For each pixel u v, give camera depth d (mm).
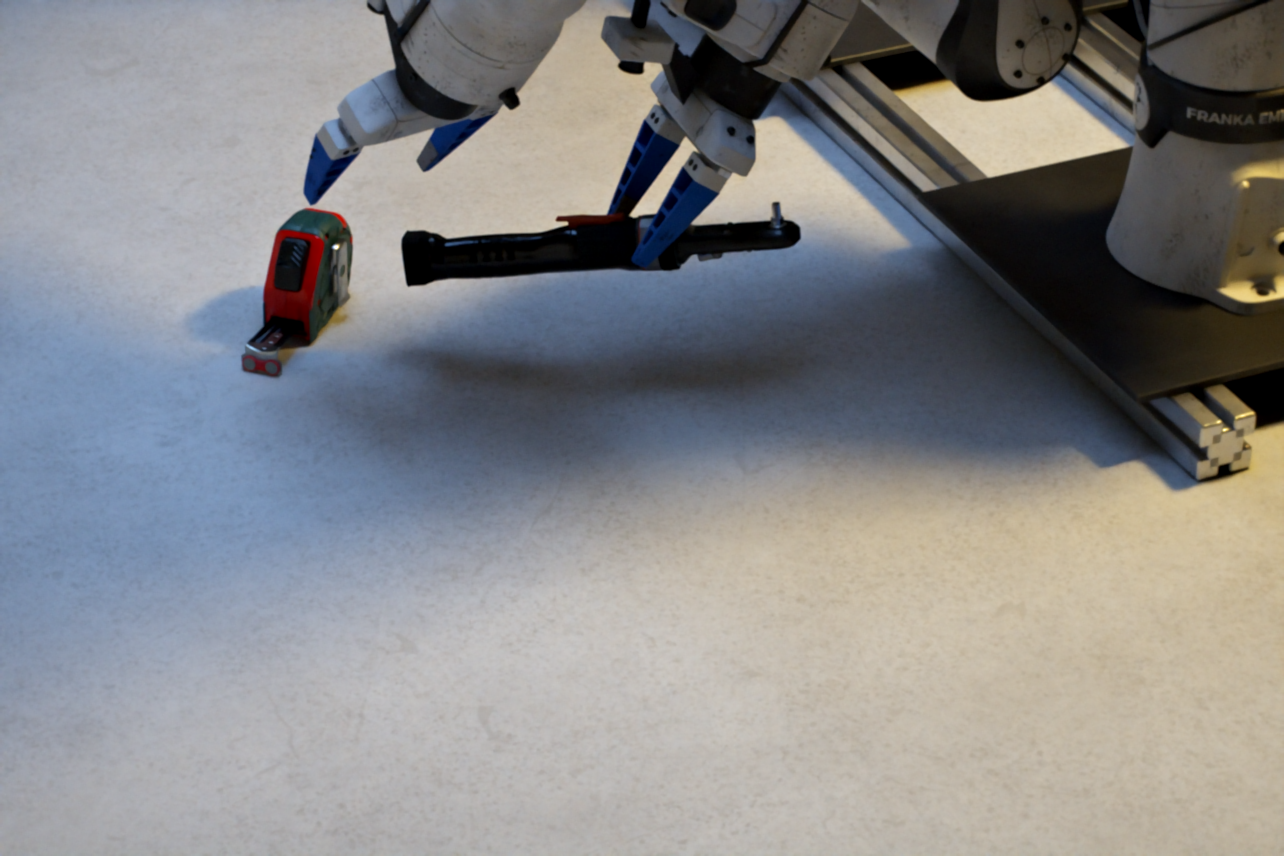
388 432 2184
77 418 2199
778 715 1930
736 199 2446
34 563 2060
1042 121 2548
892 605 2021
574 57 2641
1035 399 2216
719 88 2140
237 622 2008
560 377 2240
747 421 2194
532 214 2428
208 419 2197
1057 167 2387
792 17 2107
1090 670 1966
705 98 2148
